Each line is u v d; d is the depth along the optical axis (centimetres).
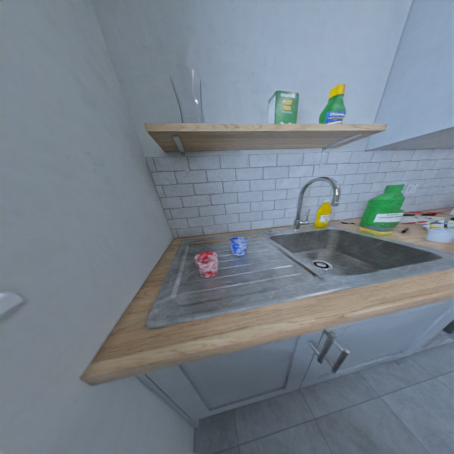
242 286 33.5
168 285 35.2
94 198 26.2
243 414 55.6
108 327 23.8
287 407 56.6
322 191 78.3
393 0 49.2
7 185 14.8
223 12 43.5
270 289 31.6
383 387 60.2
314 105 59.3
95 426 18.8
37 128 18.7
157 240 53.0
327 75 55.4
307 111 59.8
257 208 75.8
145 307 28.8
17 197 15.4
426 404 54.9
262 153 64.2
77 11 31.9
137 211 41.8
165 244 61.2
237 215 75.5
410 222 70.8
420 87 51.6
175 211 68.5
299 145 60.9
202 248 59.3
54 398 15.2
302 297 28.2
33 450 13.0
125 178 38.6
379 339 46.7
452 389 58.3
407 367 66.1
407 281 30.9
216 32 45.1
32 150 17.7
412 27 50.9
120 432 22.3
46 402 14.5
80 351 18.7
